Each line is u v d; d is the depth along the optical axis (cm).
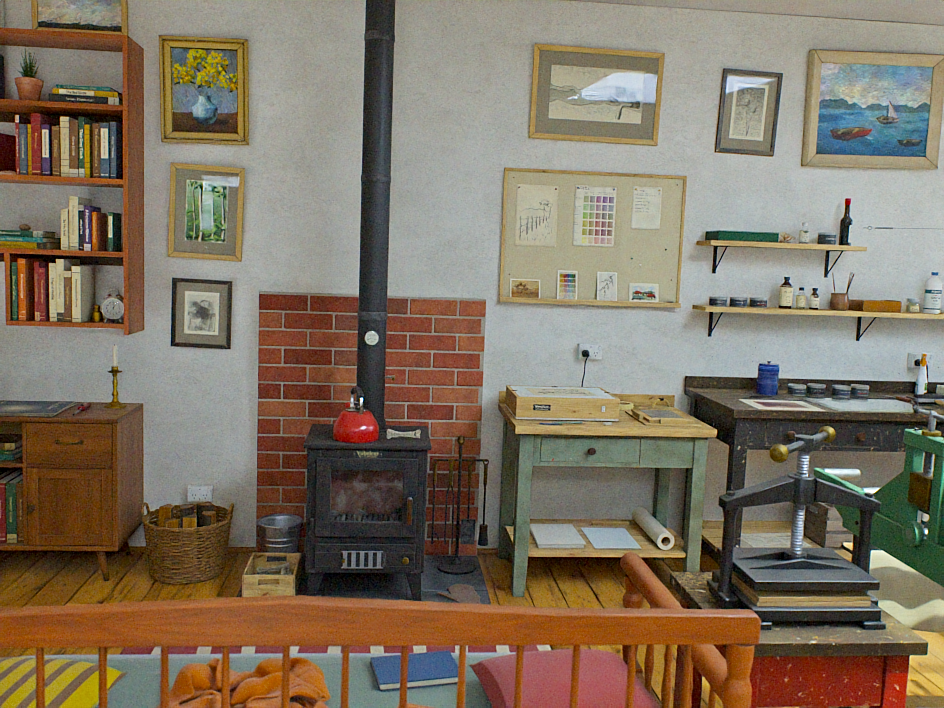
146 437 428.8
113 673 205.6
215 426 431.4
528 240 433.8
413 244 430.5
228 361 428.4
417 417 434.0
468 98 425.3
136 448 414.7
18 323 392.2
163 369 426.0
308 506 369.4
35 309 393.9
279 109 417.7
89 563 414.5
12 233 392.3
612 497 454.2
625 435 386.7
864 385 444.3
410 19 418.8
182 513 410.6
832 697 220.4
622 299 441.6
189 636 162.9
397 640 166.7
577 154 433.1
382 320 390.6
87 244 392.4
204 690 207.9
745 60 435.6
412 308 427.9
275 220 423.1
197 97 412.1
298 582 392.2
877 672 220.8
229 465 434.1
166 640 162.6
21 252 389.0
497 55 424.4
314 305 423.3
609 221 436.6
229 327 424.4
